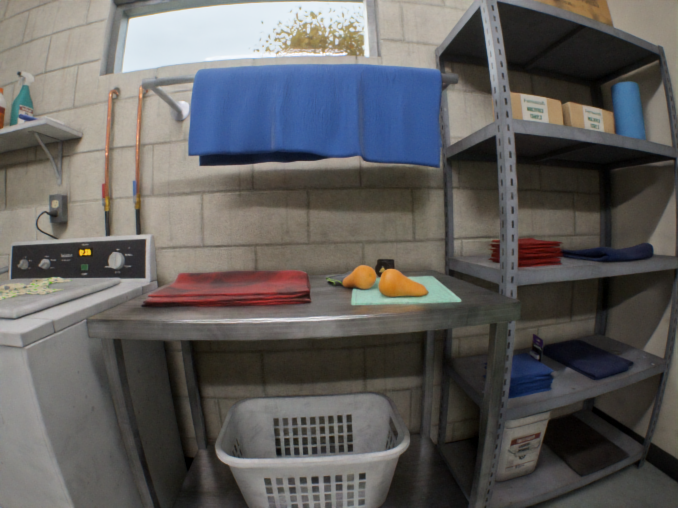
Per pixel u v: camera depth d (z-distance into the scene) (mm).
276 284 966
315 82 927
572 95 1344
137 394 891
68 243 1040
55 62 1112
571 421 1369
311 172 1258
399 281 807
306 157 1000
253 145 926
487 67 1297
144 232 1211
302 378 1306
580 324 1421
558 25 945
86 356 668
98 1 1111
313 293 931
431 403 1291
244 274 1040
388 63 1257
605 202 1386
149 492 709
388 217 1296
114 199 1193
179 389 1262
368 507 899
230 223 1242
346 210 1280
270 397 1180
